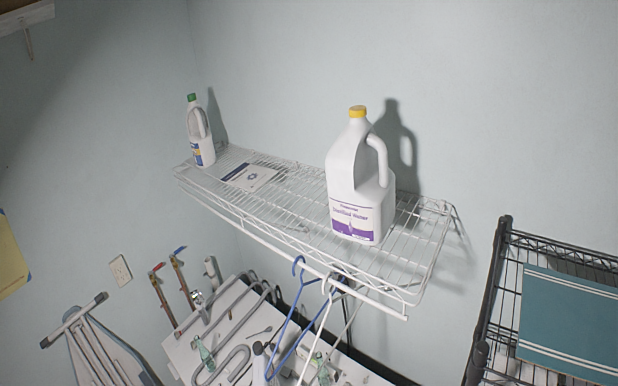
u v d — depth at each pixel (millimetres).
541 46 482
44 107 726
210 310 1359
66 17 744
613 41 383
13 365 608
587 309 397
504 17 511
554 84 489
